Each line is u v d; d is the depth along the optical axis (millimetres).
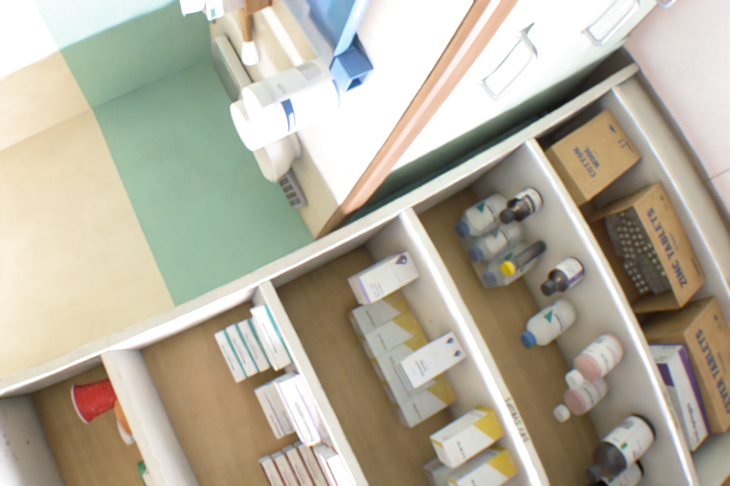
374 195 972
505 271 859
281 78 610
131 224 1117
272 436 908
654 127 815
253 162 1145
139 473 814
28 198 1166
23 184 1181
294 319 995
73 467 915
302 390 717
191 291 1047
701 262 701
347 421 903
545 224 835
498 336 925
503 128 1025
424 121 488
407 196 795
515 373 889
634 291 882
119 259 1088
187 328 993
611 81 835
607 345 694
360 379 932
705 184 744
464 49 350
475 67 502
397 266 821
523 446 616
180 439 923
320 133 752
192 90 1234
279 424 847
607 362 676
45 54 985
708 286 689
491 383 670
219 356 982
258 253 1064
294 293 1016
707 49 644
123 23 1006
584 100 826
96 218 1130
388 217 786
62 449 932
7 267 1104
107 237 1110
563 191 765
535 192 824
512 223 923
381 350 884
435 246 1018
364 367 941
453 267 996
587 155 826
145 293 1054
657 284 790
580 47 670
